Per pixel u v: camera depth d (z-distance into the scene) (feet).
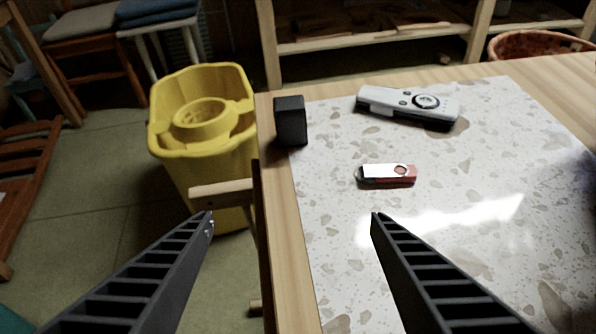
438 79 1.441
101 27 4.955
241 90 3.933
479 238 0.873
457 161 1.080
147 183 4.630
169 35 6.507
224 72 3.992
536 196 0.949
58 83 5.242
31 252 3.933
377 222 0.407
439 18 5.898
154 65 6.776
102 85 6.855
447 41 6.902
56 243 4.007
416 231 0.908
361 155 1.139
